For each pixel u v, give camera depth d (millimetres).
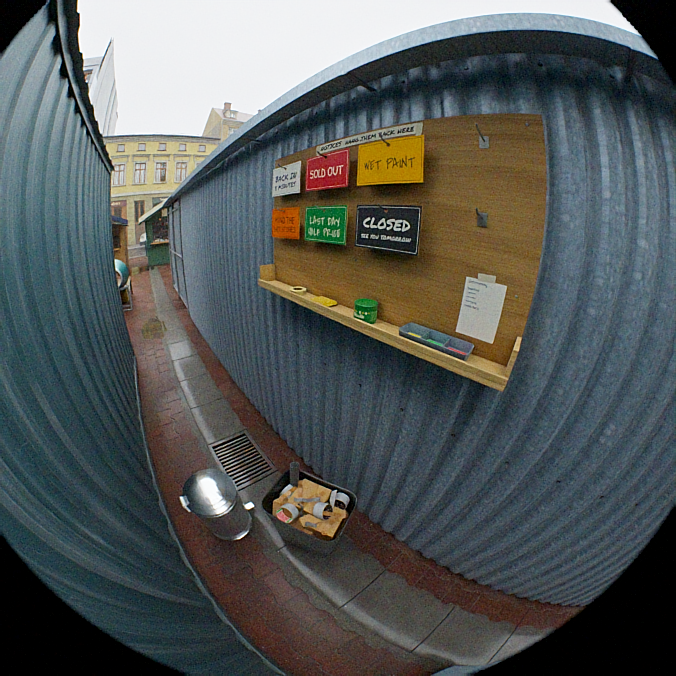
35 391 270
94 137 881
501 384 413
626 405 222
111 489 436
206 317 2795
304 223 962
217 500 787
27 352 271
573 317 361
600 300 297
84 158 821
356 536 943
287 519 751
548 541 293
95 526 219
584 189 283
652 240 166
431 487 708
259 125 921
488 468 532
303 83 640
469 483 581
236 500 862
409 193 603
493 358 504
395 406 801
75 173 717
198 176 1925
